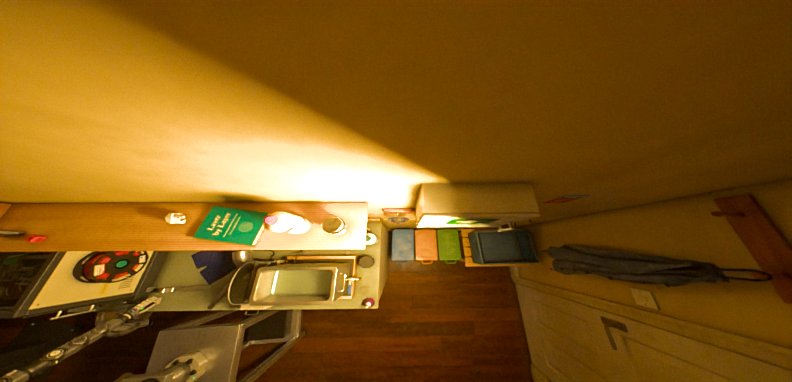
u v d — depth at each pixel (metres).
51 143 0.354
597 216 1.144
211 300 1.142
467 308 1.900
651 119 0.299
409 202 0.842
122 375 1.554
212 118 0.289
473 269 2.044
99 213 0.780
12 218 0.767
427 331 1.820
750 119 0.301
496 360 1.741
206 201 0.797
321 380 1.668
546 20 0.167
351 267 1.156
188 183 0.576
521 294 1.878
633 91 0.244
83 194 0.682
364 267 1.125
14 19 0.163
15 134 0.325
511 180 0.571
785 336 0.583
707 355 0.733
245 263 1.132
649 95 0.251
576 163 0.456
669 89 0.242
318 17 0.163
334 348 1.759
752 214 0.627
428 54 0.195
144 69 0.209
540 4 0.156
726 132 0.335
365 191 0.672
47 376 1.652
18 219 0.766
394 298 1.925
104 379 1.649
